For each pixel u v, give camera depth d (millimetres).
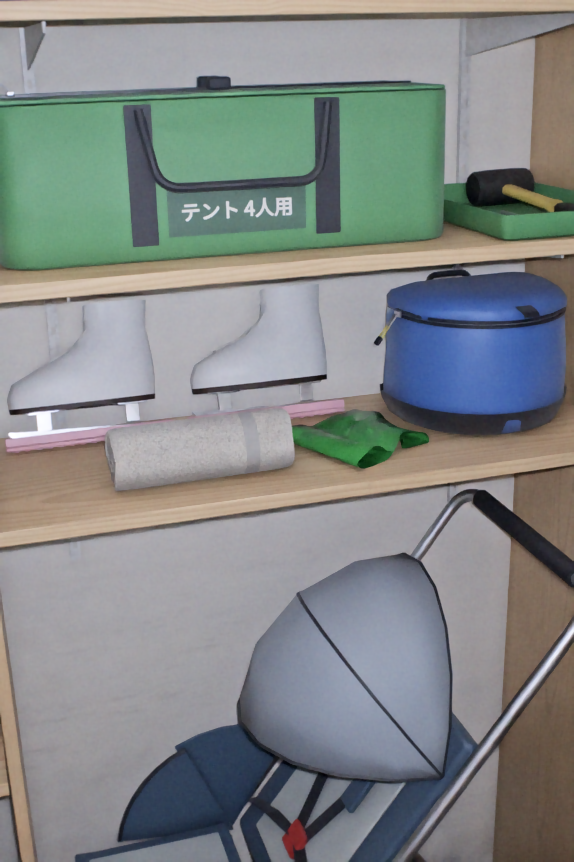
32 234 1259
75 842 1896
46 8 1121
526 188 1649
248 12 1183
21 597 1716
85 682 1799
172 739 1886
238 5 1177
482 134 1693
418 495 1872
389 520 1871
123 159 1260
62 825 1877
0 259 1292
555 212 1383
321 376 1651
